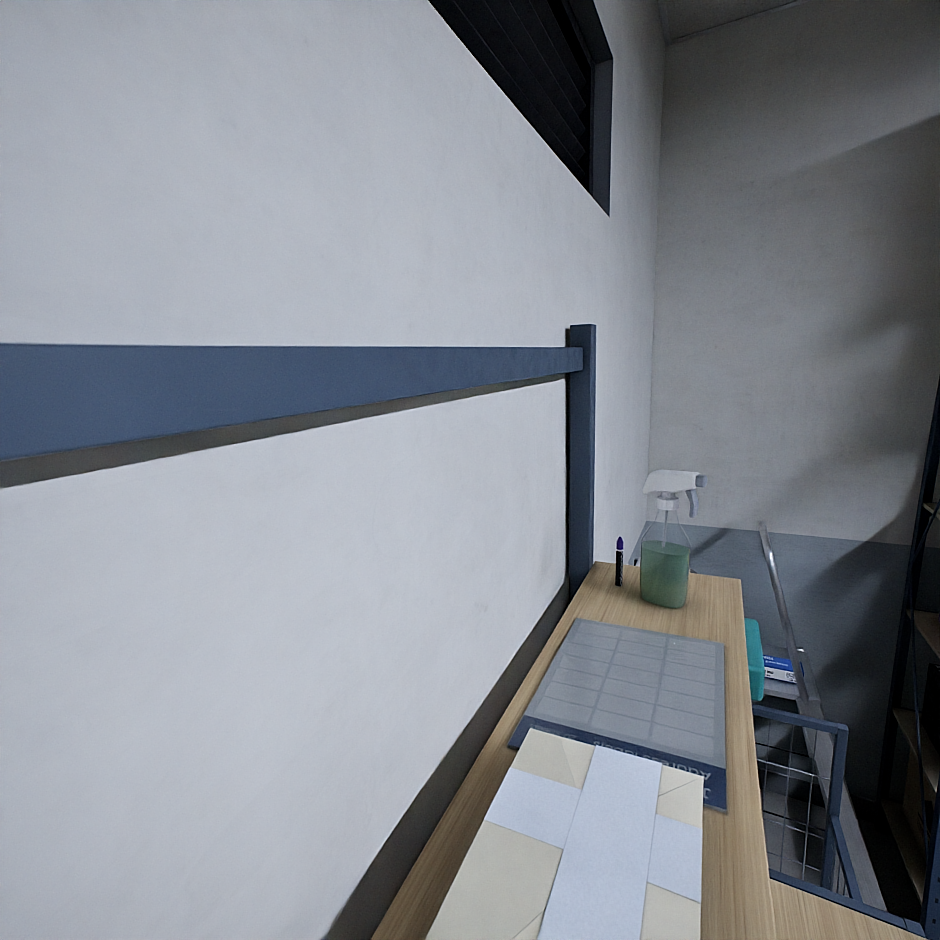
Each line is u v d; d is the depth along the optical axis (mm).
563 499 991
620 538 914
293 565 356
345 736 421
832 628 2071
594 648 730
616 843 402
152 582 266
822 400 1920
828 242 1815
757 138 1837
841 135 1745
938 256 1711
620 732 566
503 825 422
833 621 2064
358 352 353
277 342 332
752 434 2040
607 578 965
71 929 246
